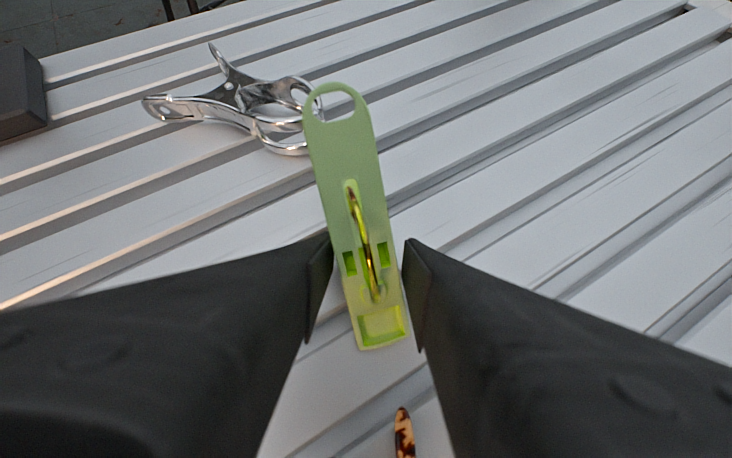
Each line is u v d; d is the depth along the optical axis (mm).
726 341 105
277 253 67
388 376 100
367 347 95
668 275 116
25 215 126
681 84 166
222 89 138
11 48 157
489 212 128
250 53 177
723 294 118
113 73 167
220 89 138
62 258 117
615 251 133
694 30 189
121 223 125
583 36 185
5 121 137
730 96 179
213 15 192
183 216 126
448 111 160
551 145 146
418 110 155
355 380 99
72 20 1646
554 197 146
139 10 1695
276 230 124
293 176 137
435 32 195
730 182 137
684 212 131
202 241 121
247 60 179
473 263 118
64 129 148
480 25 190
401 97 160
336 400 96
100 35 1588
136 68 169
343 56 175
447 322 50
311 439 92
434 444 91
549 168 139
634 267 118
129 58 175
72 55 173
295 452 91
